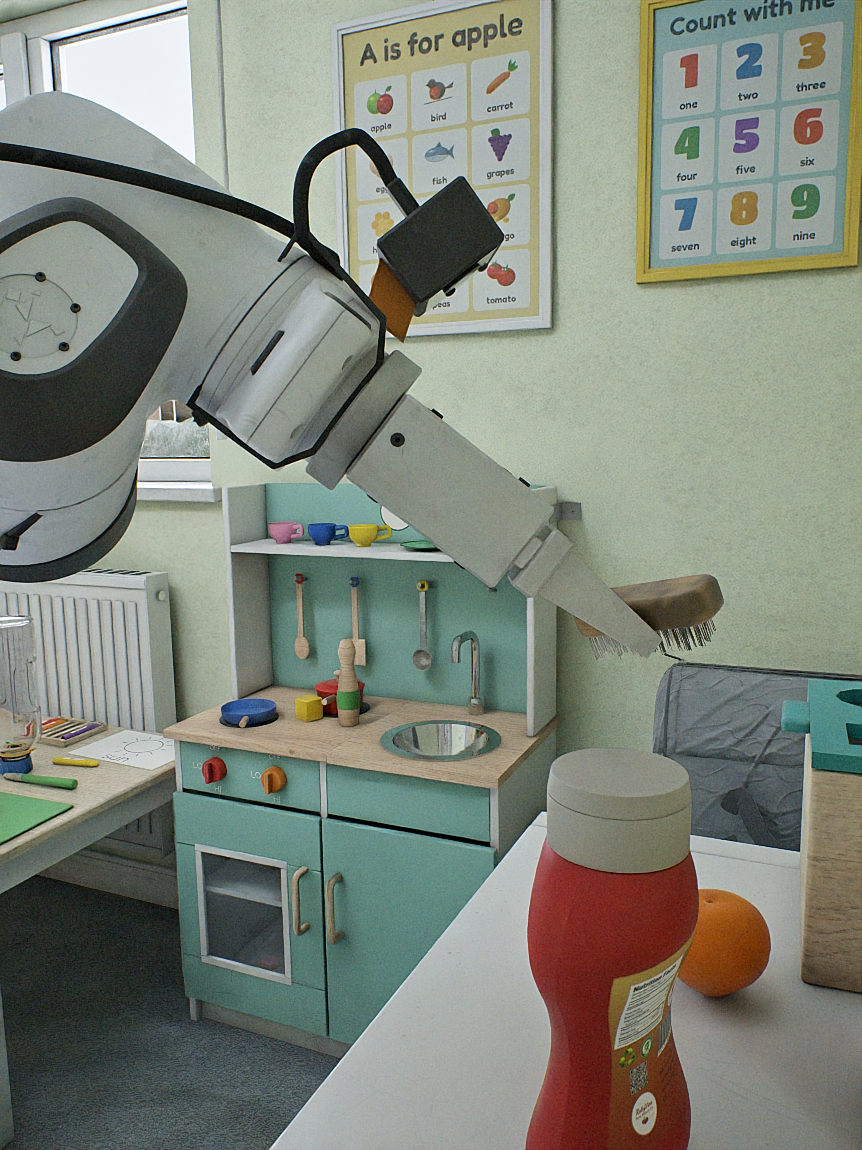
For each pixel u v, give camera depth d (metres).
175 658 1.993
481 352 1.610
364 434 0.401
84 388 0.335
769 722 1.294
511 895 0.620
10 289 0.331
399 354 0.419
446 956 0.550
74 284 0.340
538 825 0.731
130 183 0.367
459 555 0.399
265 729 1.580
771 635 1.479
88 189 0.372
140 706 1.916
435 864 1.411
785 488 1.439
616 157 1.471
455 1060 0.459
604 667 1.601
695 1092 0.434
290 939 1.549
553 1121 0.342
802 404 1.411
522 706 1.644
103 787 1.561
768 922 0.581
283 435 0.351
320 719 1.630
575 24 1.467
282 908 1.544
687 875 0.339
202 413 0.400
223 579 1.909
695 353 1.464
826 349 1.387
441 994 0.513
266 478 1.830
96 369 0.336
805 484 1.426
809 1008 0.495
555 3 1.475
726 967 0.480
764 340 1.420
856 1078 0.441
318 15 1.644
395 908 1.453
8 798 1.504
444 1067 0.454
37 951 1.923
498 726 1.575
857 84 1.307
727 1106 0.425
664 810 0.327
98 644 1.938
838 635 1.438
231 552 1.714
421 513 0.395
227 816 1.567
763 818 1.301
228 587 1.724
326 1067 1.557
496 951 0.554
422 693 1.724
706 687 1.338
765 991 0.511
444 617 1.682
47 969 1.857
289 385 0.345
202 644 1.957
